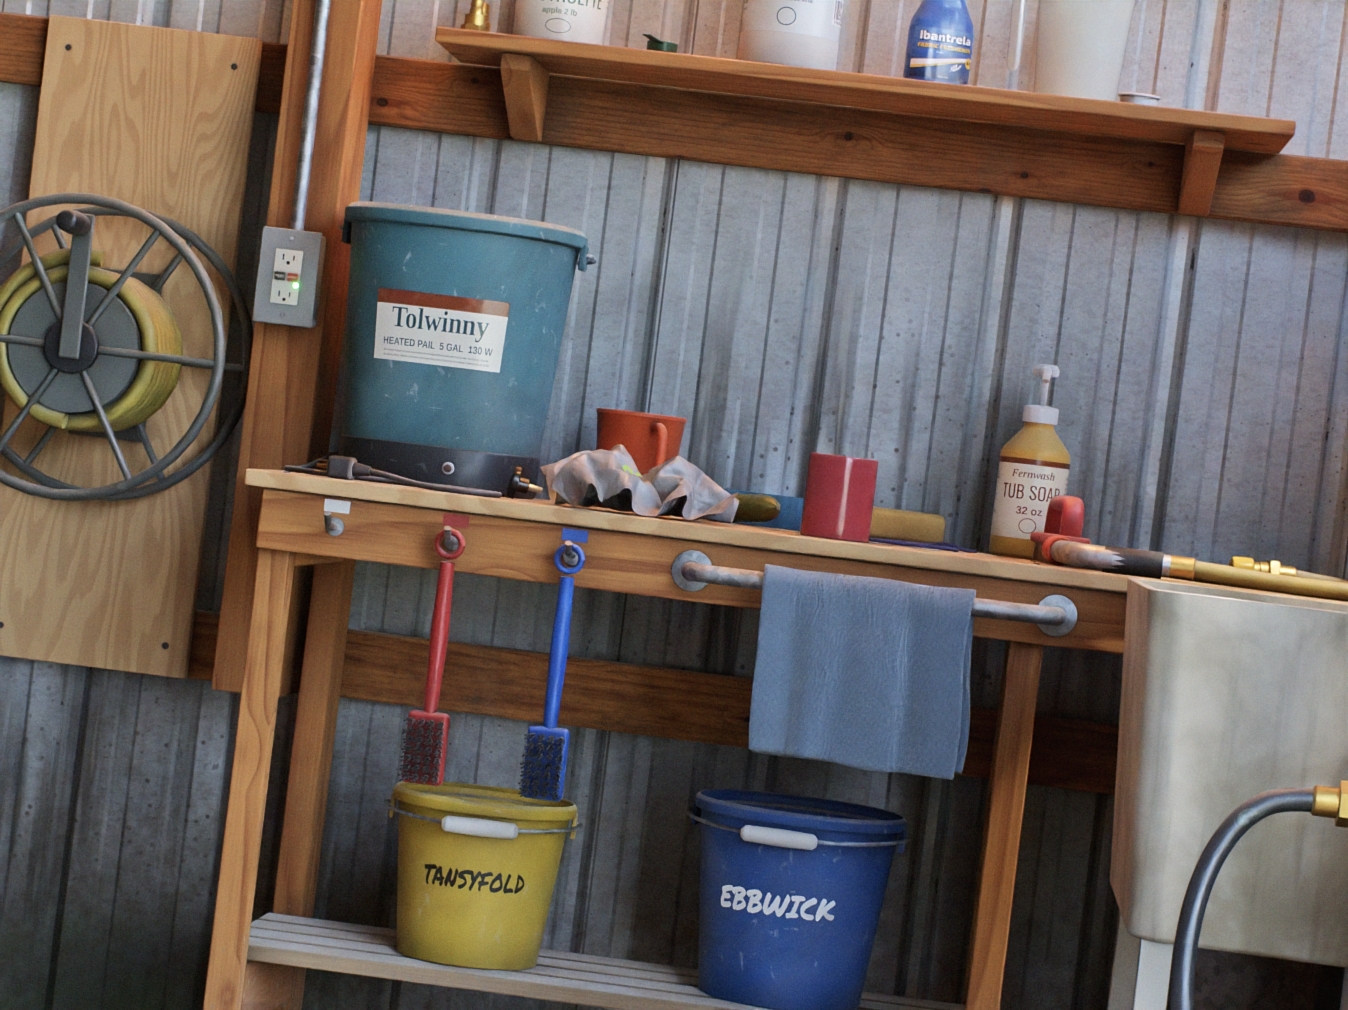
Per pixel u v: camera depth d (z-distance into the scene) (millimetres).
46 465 4729
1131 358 4672
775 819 4230
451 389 4381
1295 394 4659
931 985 4697
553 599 4740
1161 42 4668
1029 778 4645
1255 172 4619
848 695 4080
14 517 4733
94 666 4725
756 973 4260
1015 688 4157
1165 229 4668
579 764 4752
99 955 4787
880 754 4075
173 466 4716
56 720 4792
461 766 4751
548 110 4693
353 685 4717
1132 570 4165
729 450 4717
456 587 4746
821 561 4156
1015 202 4700
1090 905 4691
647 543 4173
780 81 4464
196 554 4713
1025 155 4643
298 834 4601
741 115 4673
